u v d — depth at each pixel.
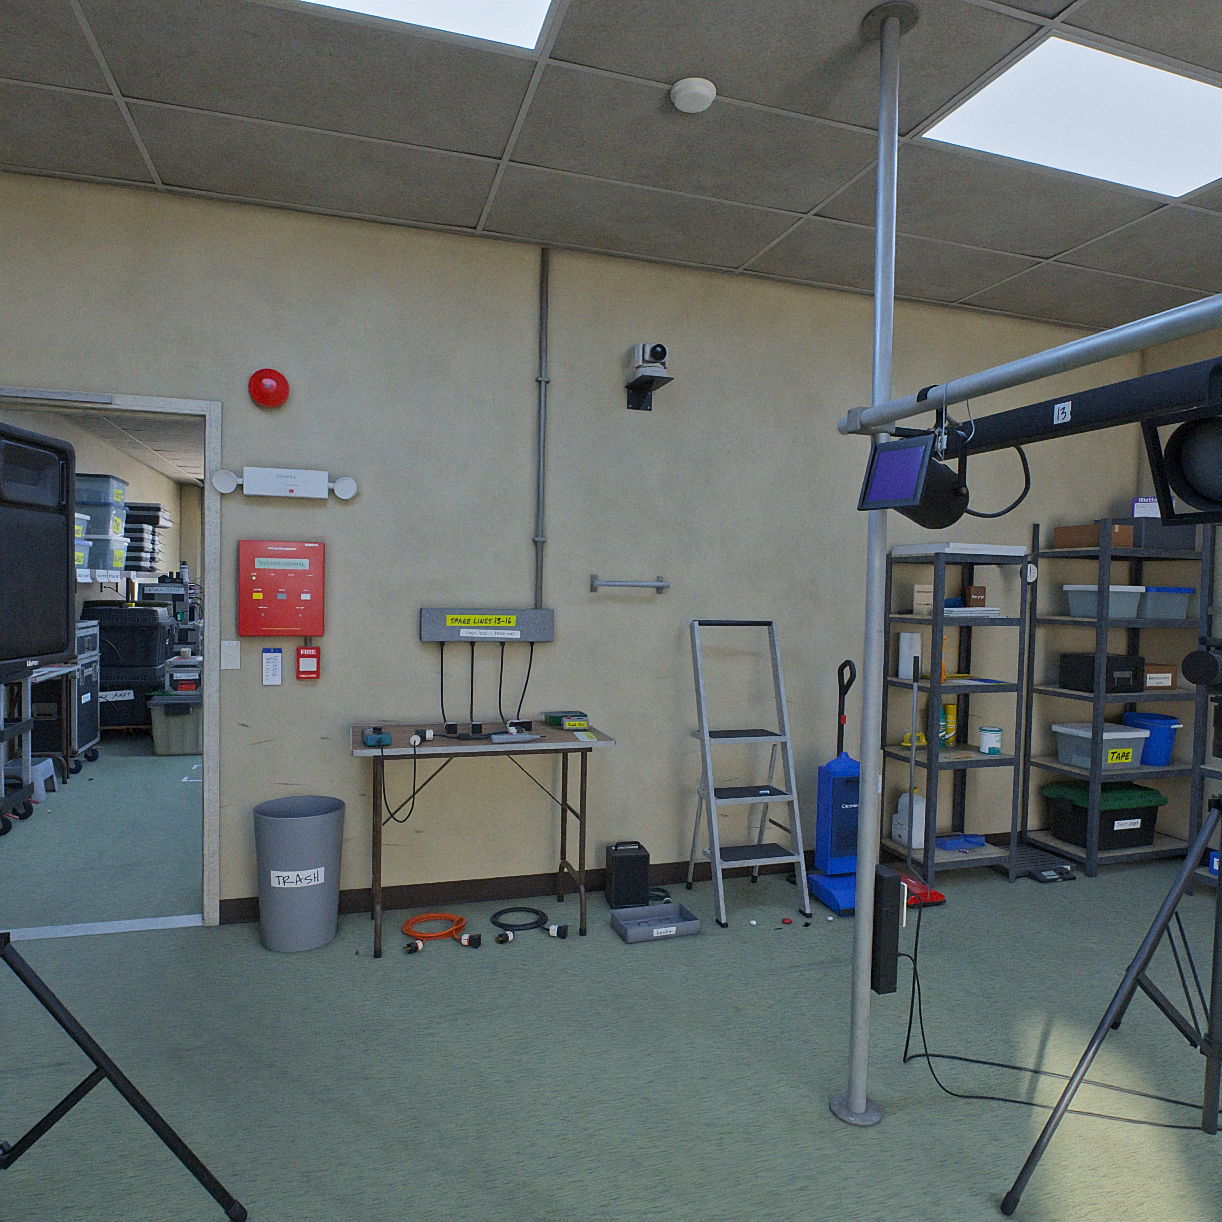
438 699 3.573
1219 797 2.013
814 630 4.121
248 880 3.367
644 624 3.847
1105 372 4.629
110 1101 2.177
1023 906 3.720
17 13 2.149
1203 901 3.805
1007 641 4.488
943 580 3.834
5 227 3.022
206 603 3.270
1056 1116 1.870
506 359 3.606
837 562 4.146
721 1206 1.862
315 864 3.115
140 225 3.157
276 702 3.375
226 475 3.230
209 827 3.304
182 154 2.881
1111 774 4.134
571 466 3.712
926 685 3.905
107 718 6.820
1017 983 2.973
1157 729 4.326
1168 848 4.288
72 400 3.087
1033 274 3.819
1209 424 1.158
